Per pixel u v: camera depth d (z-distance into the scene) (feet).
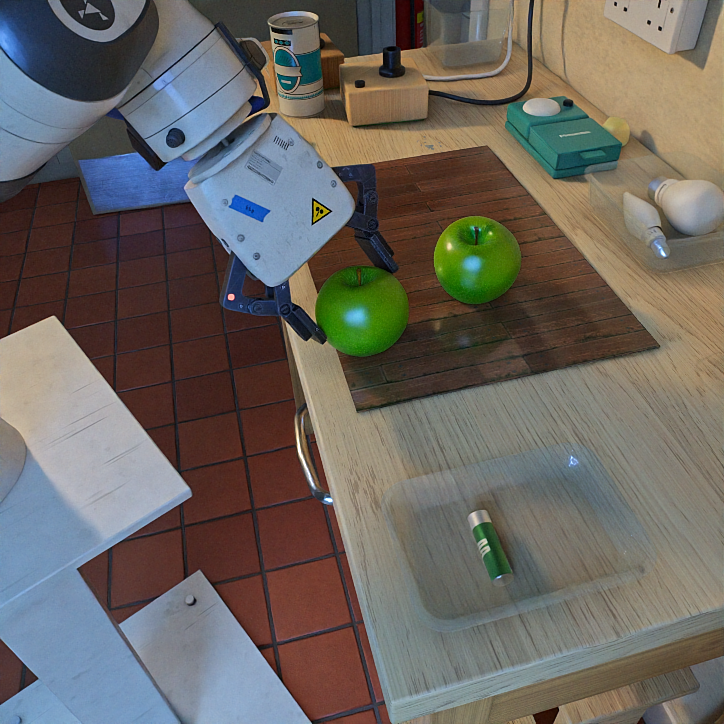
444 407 1.779
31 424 2.238
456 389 1.811
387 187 2.608
